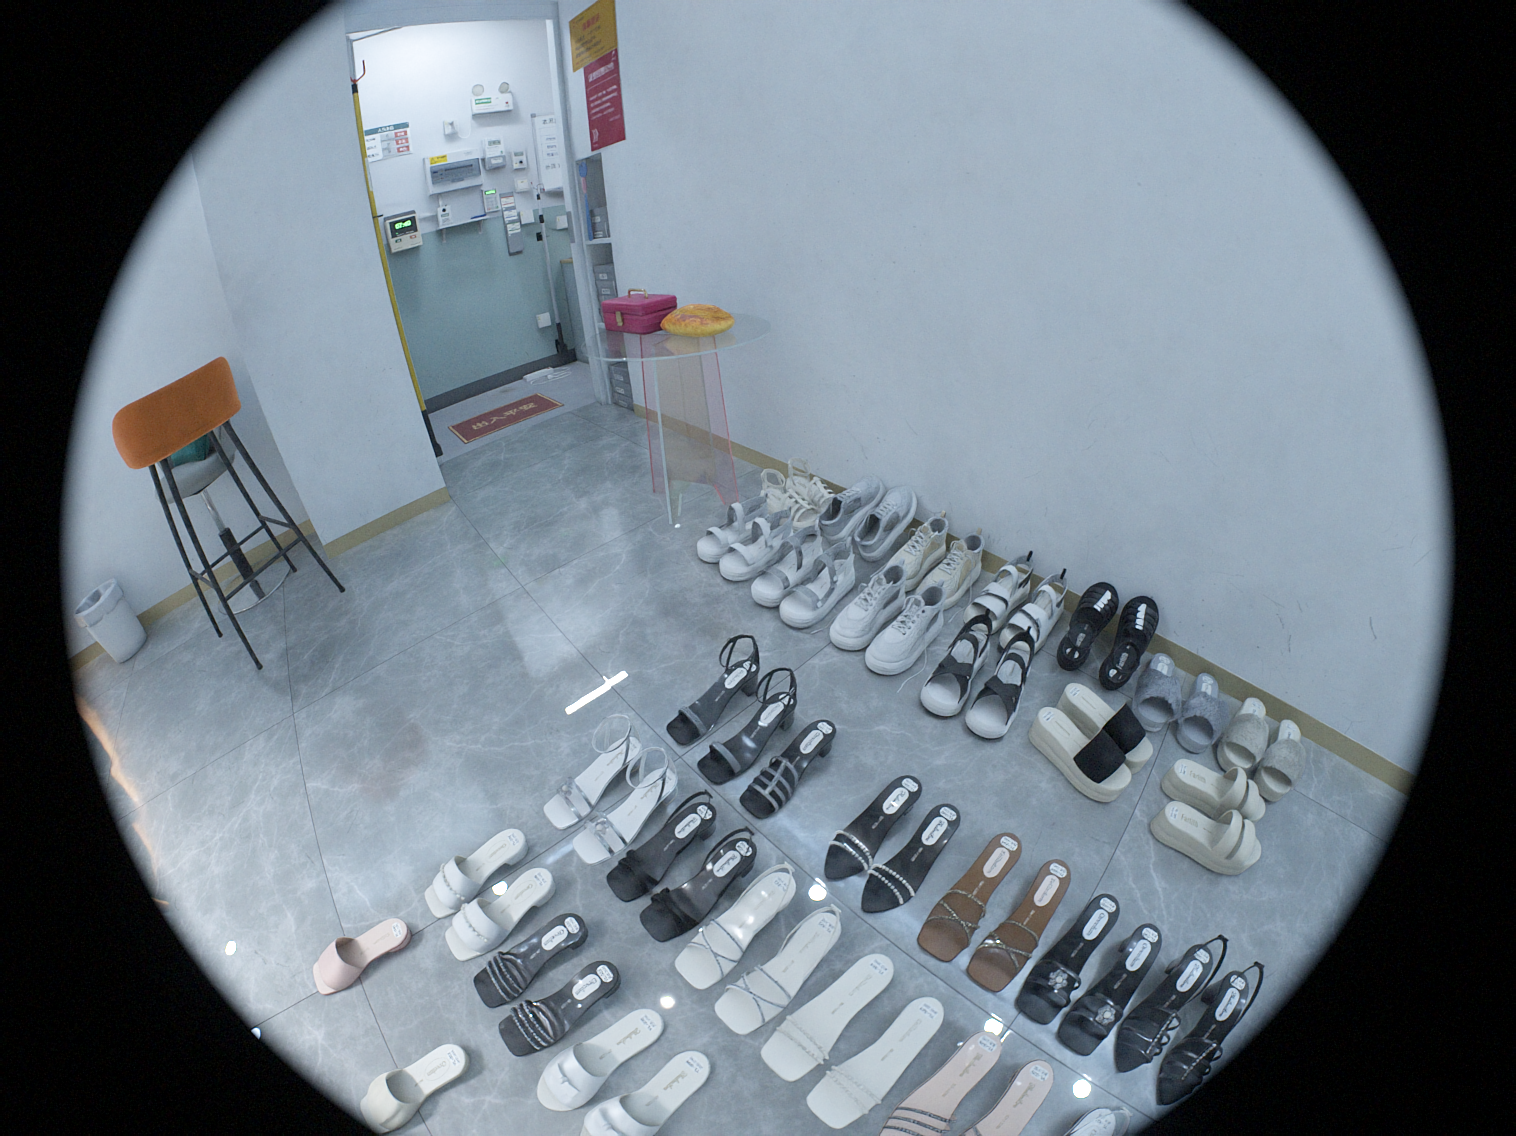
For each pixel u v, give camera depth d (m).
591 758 1.073
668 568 1.601
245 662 1.284
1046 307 1.049
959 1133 0.464
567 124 1.949
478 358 3.124
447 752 1.073
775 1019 0.646
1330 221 0.517
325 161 1.164
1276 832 0.728
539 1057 0.578
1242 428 0.825
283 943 0.647
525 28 2.216
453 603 1.508
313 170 1.151
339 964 0.604
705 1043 0.616
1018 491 1.325
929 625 1.249
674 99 1.487
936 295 1.242
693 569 1.591
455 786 1.001
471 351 3.071
